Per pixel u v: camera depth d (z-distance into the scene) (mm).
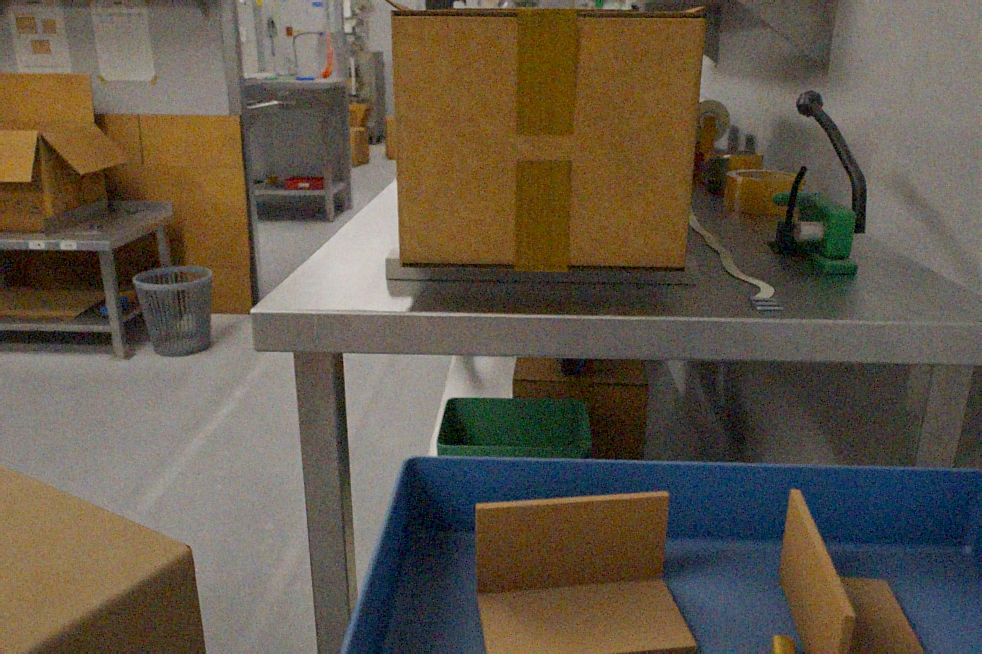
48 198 2676
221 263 3177
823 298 722
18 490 947
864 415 1081
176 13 2963
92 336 2963
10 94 2930
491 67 664
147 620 802
